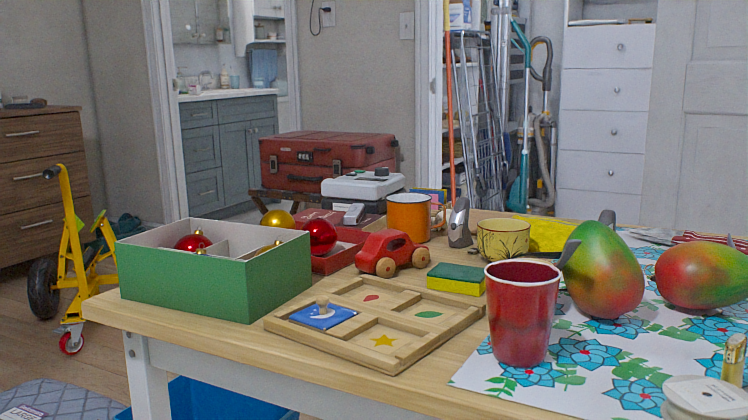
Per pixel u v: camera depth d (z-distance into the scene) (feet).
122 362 7.465
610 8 12.012
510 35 10.839
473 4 10.541
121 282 2.845
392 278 3.058
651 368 2.119
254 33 15.731
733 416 1.690
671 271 2.492
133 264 2.782
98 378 7.098
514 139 12.660
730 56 6.851
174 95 11.913
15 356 7.681
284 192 8.724
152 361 2.920
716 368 2.109
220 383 2.716
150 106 11.860
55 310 8.800
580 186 11.713
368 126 9.601
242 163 14.159
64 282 8.672
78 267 7.526
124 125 12.339
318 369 2.217
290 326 2.406
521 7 11.944
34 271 8.429
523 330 2.071
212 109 13.126
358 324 2.410
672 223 7.556
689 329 2.410
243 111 14.012
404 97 9.191
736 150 6.973
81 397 5.396
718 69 6.916
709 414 1.702
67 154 10.456
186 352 2.784
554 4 12.498
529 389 2.003
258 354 2.350
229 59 15.924
